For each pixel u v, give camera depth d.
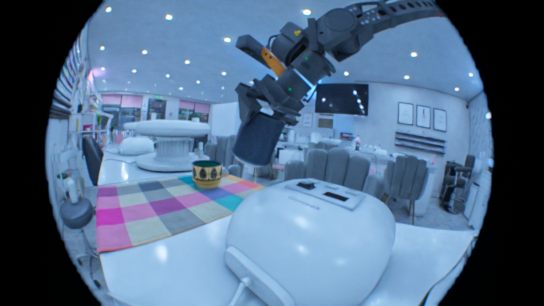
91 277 0.258
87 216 0.442
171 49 2.223
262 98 0.278
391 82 2.727
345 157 0.871
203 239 0.219
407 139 2.603
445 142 2.070
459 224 1.003
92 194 1.285
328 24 0.191
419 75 1.906
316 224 0.147
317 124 7.340
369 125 3.187
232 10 1.393
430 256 0.140
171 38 1.851
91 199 1.172
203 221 0.268
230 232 0.185
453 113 1.840
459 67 0.851
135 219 0.216
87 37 0.658
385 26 0.175
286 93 0.259
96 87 3.143
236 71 3.626
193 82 4.537
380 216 0.156
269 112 8.765
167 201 0.315
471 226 0.714
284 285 0.115
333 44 0.199
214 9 1.339
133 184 0.358
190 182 0.459
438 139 2.129
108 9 0.507
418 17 0.127
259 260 0.140
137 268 0.121
